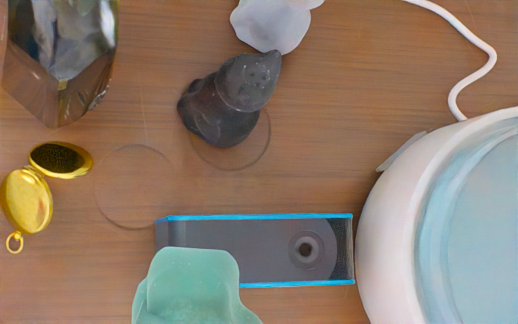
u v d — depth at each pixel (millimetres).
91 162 545
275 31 563
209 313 146
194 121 572
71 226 557
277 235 520
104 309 557
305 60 609
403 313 516
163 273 147
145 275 565
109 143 569
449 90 635
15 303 543
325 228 528
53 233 554
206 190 582
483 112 640
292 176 598
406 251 509
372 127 616
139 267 565
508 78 648
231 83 486
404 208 516
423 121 627
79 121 565
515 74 650
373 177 613
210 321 146
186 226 507
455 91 627
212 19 595
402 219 514
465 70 640
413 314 506
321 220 528
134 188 570
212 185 583
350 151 610
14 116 555
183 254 152
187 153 581
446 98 633
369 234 558
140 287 154
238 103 479
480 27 647
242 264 513
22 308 544
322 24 615
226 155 588
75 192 560
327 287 596
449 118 632
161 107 580
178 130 581
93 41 440
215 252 154
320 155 604
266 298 584
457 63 639
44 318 547
